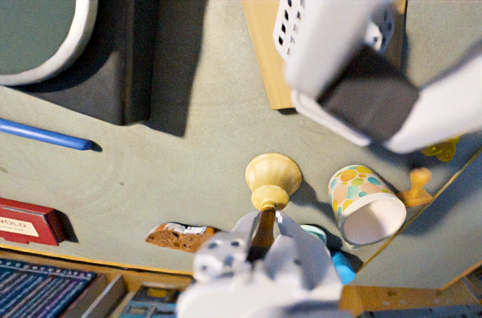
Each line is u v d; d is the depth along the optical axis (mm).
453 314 1690
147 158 183
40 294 667
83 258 246
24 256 715
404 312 1399
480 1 157
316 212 277
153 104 157
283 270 61
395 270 462
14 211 170
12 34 83
